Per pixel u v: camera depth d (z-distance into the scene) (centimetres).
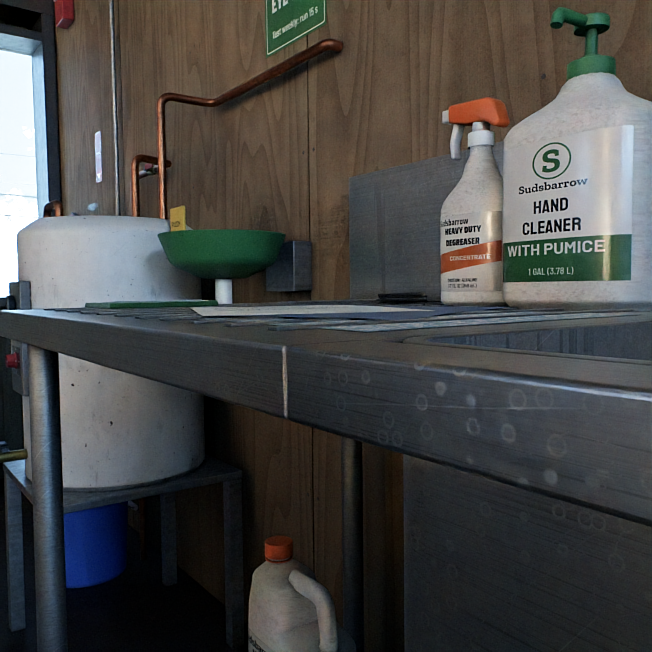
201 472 166.4
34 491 90.1
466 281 80.6
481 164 80.5
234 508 167.1
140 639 173.8
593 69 67.6
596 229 63.1
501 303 78.4
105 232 148.2
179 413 160.6
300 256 143.4
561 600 24.2
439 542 29.2
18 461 179.6
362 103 128.9
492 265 78.1
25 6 303.6
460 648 28.5
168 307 87.1
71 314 72.1
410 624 31.4
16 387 159.0
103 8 253.3
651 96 82.7
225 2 173.1
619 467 16.8
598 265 63.1
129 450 152.3
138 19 224.1
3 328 86.6
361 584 123.5
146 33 218.8
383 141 124.3
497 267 77.9
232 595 167.7
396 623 127.2
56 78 331.6
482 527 27.2
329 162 138.6
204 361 36.7
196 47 188.4
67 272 148.3
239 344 33.3
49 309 88.7
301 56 138.4
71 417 150.2
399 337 34.1
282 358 30.0
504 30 100.6
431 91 113.6
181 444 161.4
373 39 125.5
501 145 96.5
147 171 202.3
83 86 279.0
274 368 30.5
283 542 102.7
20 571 179.0
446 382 21.6
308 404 28.3
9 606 179.4
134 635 175.8
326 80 138.3
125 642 172.4
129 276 150.5
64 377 149.9
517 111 99.2
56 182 314.2
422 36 114.8
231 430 180.7
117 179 240.8
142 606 191.7
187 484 159.0
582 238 64.1
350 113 132.1
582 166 63.8
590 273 63.7
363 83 128.4
